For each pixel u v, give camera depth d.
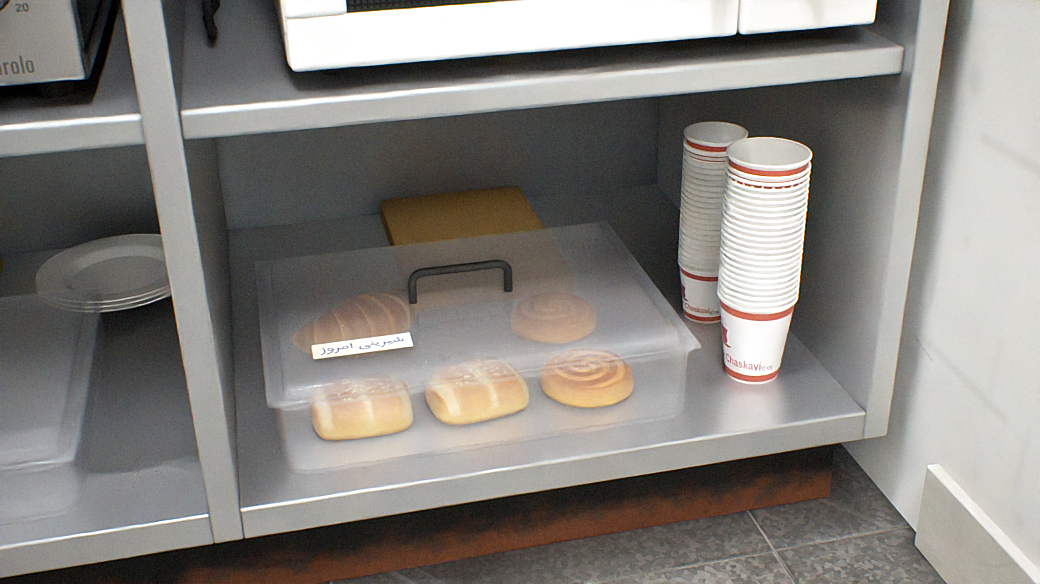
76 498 0.972
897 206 0.977
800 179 1.016
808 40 0.951
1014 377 0.937
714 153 1.126
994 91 0.918
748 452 1.055
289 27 0.817
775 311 1.065
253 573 1.045
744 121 1.255
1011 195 0.913
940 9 0.906
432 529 1.070
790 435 1.058
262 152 1.417
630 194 1.529
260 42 0.973
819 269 1.125
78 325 1.237
